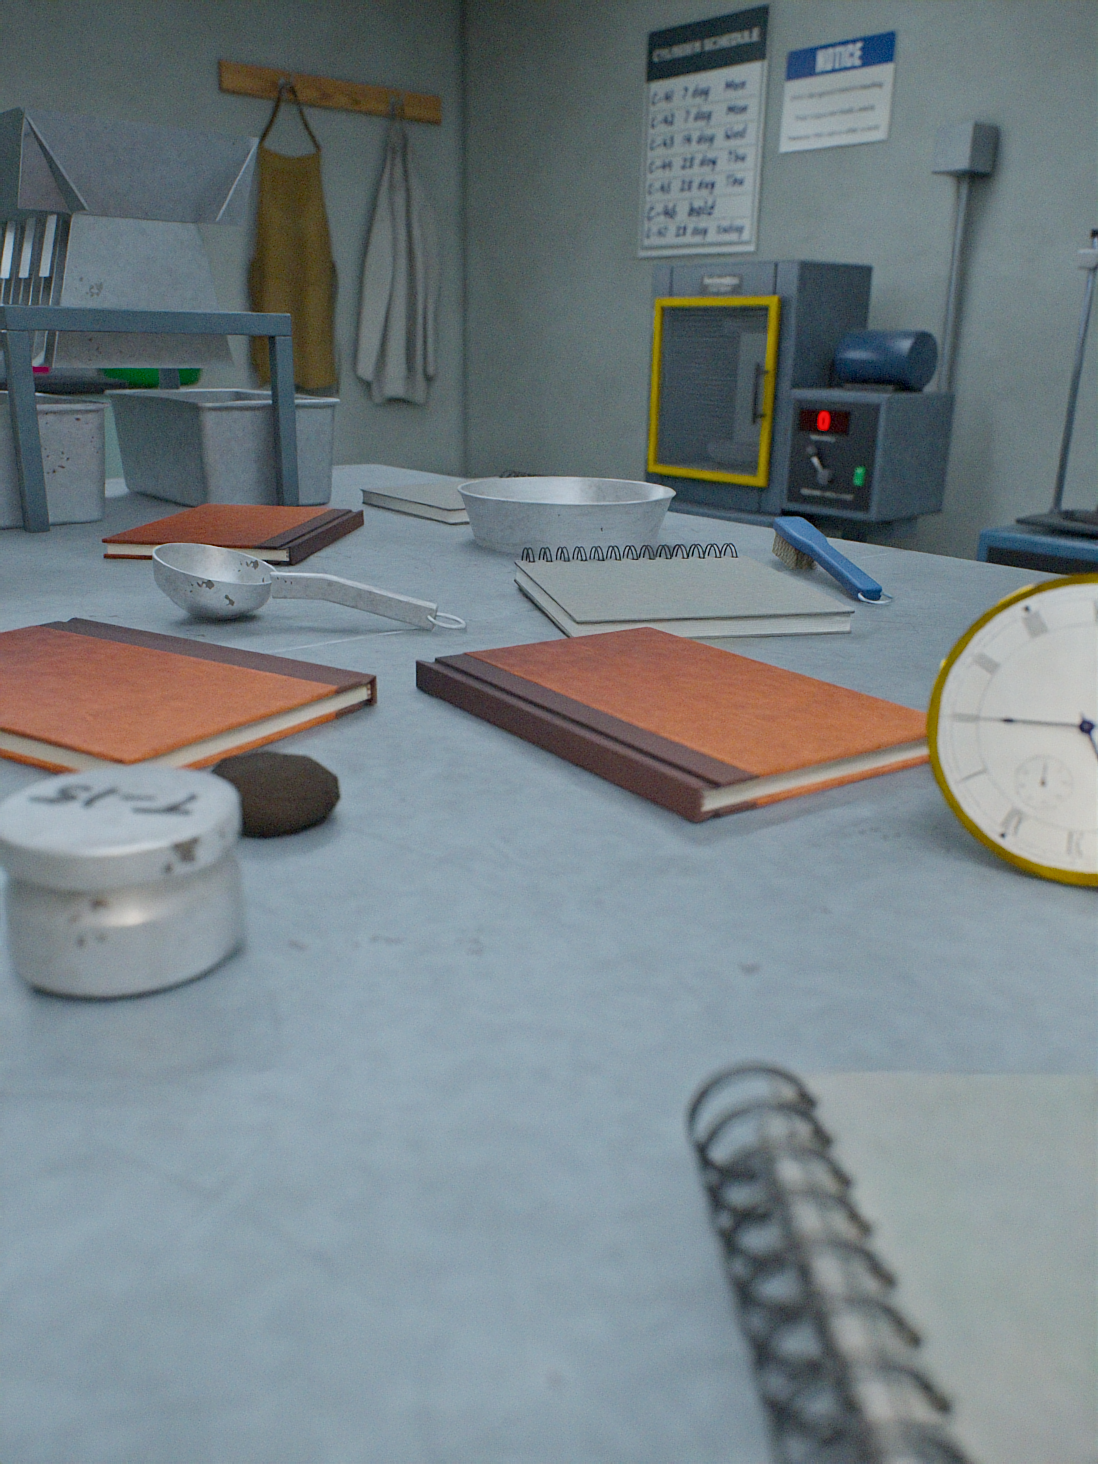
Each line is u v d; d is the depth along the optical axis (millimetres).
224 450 1182
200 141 1066
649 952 361
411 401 4402
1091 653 413
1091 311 2759
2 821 328
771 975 349
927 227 3022
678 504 3200
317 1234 246
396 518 1192
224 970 346
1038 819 416
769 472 3010
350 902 388
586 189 3876
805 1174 241
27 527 1061
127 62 3530
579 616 720
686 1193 260
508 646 649
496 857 424
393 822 452
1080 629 415
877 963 357
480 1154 271
